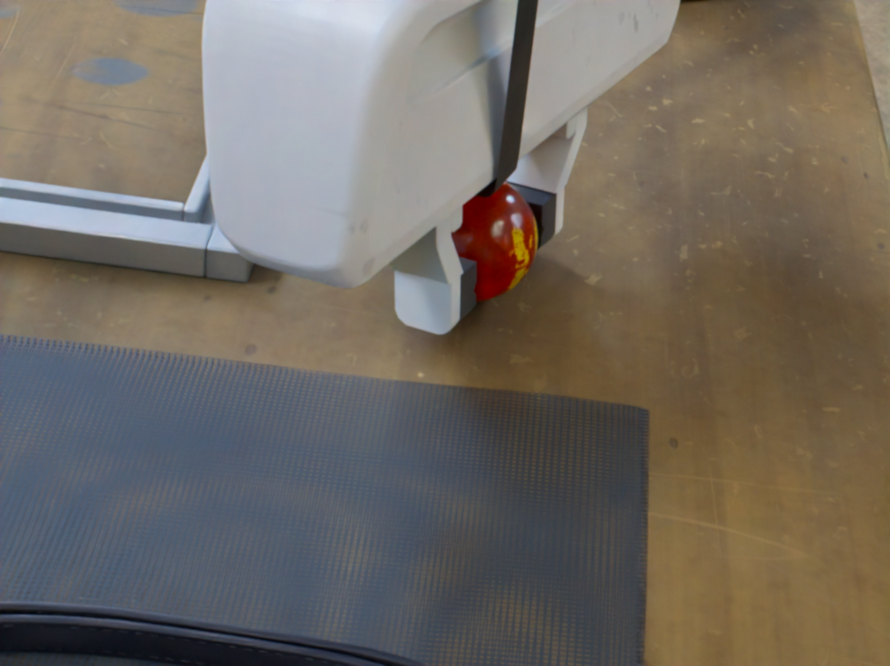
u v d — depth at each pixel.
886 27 2.928
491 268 0.512
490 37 0.463
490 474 0.468
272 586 0.418
